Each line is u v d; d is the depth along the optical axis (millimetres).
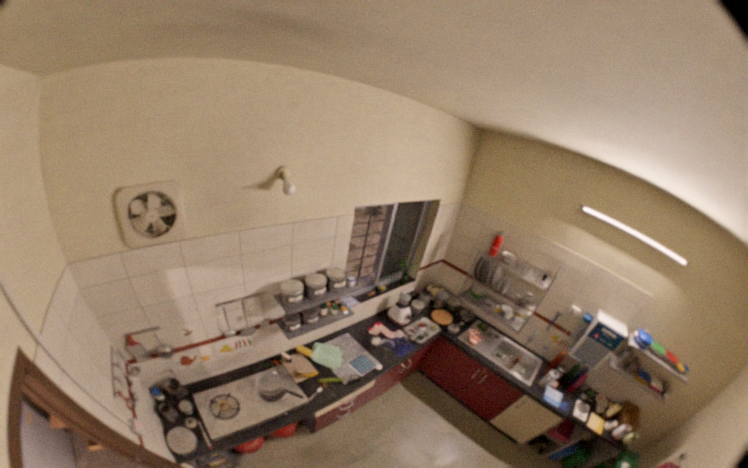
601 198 1432
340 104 1151
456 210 2494
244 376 1533
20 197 277
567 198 1674
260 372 1525
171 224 942
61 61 209
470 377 2121
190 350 1242
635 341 1146
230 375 1507
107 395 556
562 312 1836
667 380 854
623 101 324
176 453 822
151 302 970
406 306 2325
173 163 805
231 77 768
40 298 354
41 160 376
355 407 1991
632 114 354
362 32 470
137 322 943
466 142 2042
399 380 2394
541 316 2012
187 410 1074
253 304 1422
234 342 1454
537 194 1883
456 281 2748
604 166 1345
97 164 577
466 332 2325
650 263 1141
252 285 1355
